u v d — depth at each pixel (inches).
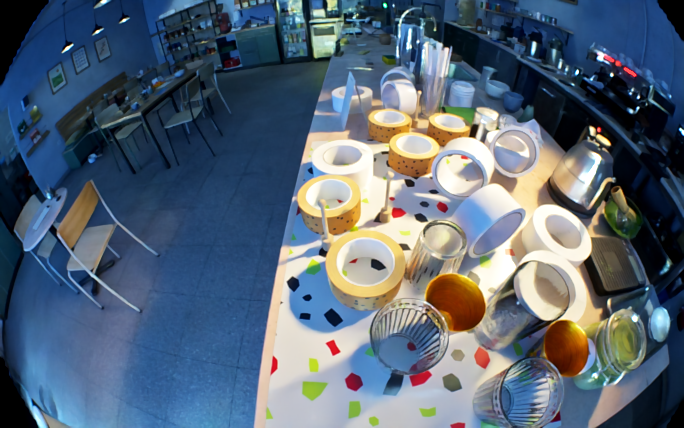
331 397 10.82
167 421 34.82
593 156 14.74
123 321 49.32
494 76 34.66
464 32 130.86
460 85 30.28
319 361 12.07
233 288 57.12
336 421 10.01
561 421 8.21
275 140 101.78
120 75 144.46
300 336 12.99
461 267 15.43
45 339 38.47
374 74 41.54
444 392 10.63
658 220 34.43
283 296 14.63
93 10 80.68
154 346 46.04
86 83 109.65
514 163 20.76
